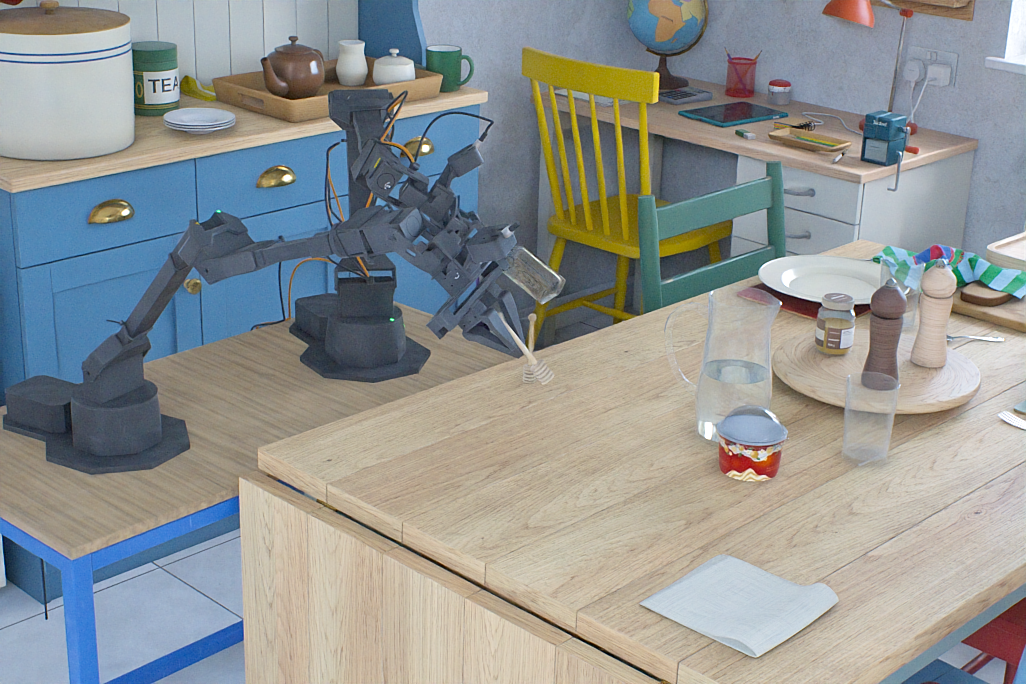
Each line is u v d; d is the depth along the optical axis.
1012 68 4.073
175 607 3.342
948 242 4.251
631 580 1.958
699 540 2.059
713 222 3.075
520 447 2.302
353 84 3.777
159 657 3.166
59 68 3.044
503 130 4.538
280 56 3.568
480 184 4.531
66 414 2.425
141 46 3.455
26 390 2.460
